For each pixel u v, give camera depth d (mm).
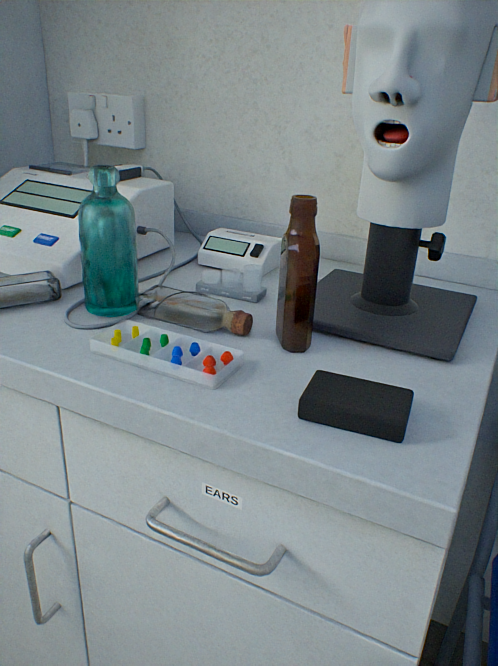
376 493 412
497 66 539
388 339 603
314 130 860
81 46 994
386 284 656
